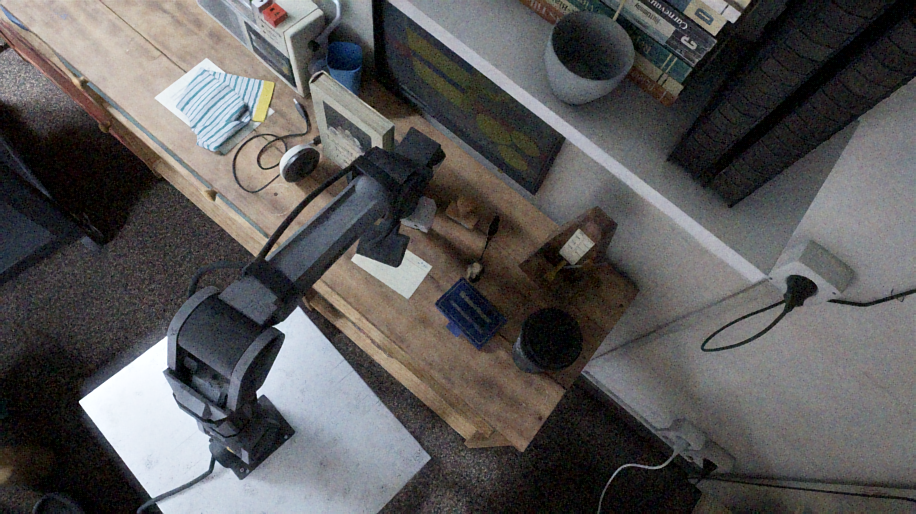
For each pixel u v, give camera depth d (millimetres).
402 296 982
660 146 500
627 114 507
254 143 1041
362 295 972
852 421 943
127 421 837
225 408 559
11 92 1762
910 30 304
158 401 853
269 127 1057
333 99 844
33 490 1409
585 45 499
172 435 840
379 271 989
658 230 906
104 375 1523
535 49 517
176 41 1091
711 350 837
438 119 1075
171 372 537
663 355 1223
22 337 1525
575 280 992
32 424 1458
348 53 1053
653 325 1152
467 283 986
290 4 947
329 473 853
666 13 440
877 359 794
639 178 486
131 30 1085
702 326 1032
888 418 875
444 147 1097
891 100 525
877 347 776
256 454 722
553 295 1001
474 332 958
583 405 1685
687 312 1030
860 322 762
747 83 391
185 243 1678
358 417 887
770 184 503
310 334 920
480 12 523
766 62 370
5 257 1407
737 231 481
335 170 1046
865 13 312
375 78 1154
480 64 513
